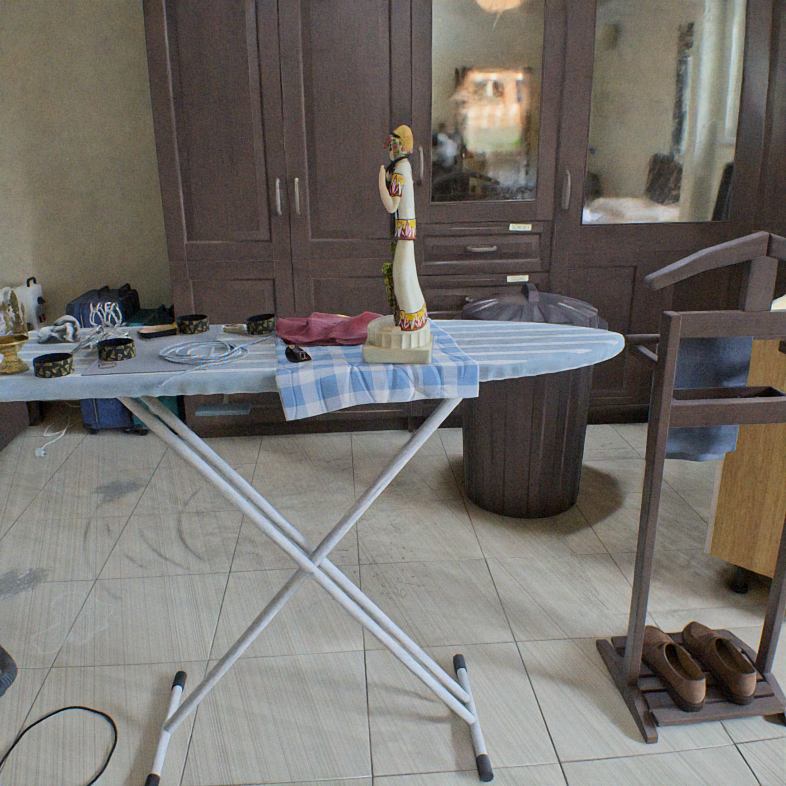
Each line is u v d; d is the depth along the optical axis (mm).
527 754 1586
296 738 1639
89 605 2120
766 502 1987
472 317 2446
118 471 2982
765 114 3013
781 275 3237
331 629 1999
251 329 1440
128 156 3445
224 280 3031
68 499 2753
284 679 1819
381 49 2792
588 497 2710
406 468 2962
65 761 1569
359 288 3076
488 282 3107
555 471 2510
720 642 1833
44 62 3286
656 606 2080
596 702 1730
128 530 2527
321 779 1532
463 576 2230
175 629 2011
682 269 1397
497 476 2532
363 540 2435
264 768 1560
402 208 1190
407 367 1219
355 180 2936
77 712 1714
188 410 3194
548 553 2350
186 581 2229
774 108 3001
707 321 1442
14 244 3534
